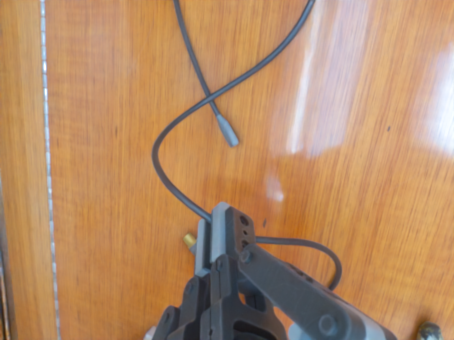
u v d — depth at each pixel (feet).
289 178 0.809
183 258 0.987
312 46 0.724
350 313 0.287
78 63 0.973
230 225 0.538
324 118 0.747
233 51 0.792
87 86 0.980
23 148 1.144
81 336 1.254
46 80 1.035
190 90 0.857
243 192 0.864
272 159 0.814
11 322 1.416
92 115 0.996
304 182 0.797
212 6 0.788
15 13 1.025
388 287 0.777
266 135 0.807
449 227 0.700
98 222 1.085
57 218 1.156
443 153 0.675
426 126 0.676
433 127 0.672
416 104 0.675
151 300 1.073
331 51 0.712
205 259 0.524
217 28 0.795
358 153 0.737
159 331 0.507
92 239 1.113
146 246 1.031
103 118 0.983
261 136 0.812
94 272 1.145
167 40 0.851
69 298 1.229
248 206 0.868
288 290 0.347
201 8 0.799
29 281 1.303
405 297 0.767
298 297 0.332
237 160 0.851
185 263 0.988
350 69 0.706
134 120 0.944
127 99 0.937
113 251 1.089
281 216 0.839
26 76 1.065
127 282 1.096
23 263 1.291
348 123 0.731
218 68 0.816
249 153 0.834
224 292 0.431
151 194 0.980
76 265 1.172
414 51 0.655
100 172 1.035
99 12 0.909
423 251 0.731
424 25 0.639
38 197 1.169
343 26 0.693
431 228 0.714
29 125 1.108
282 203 0.830
